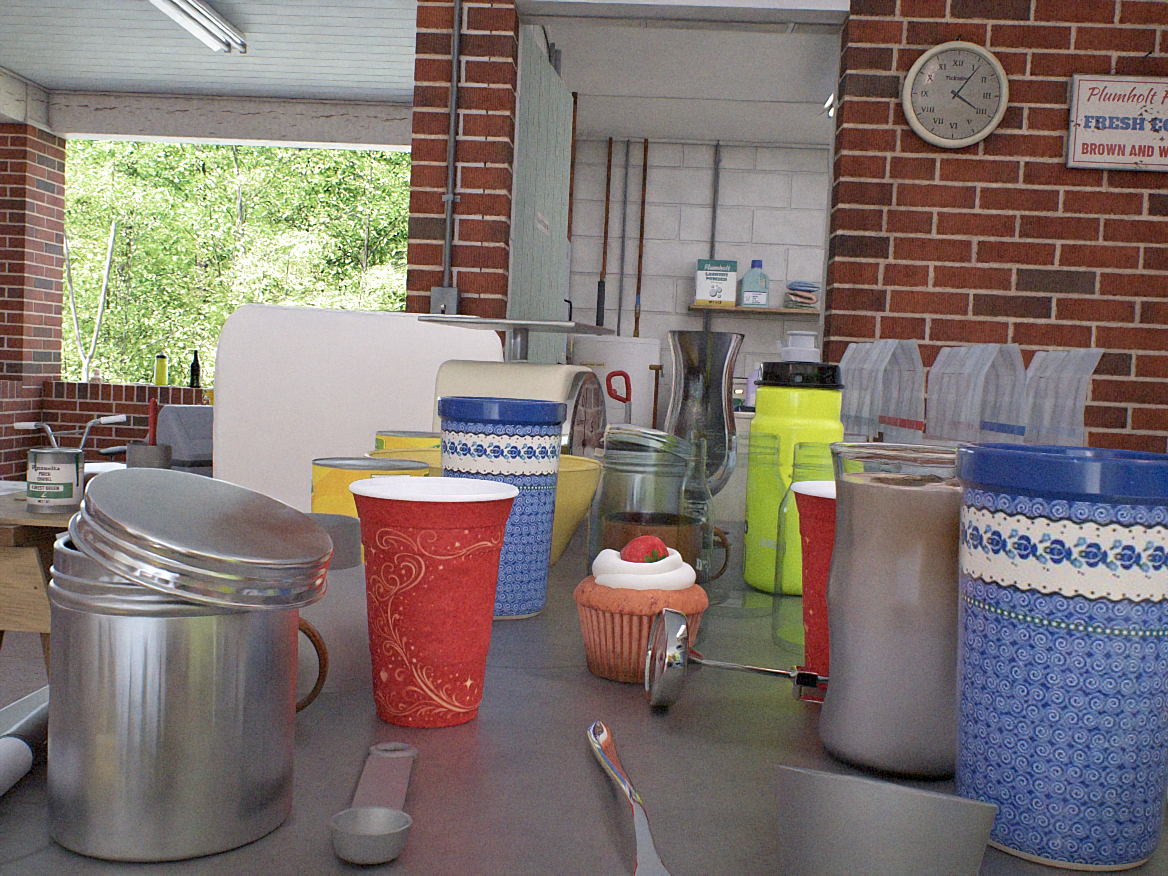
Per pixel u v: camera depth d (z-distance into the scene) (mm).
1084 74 2902
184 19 4776
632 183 6310
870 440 3003
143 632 360
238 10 4816
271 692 387
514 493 523
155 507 377
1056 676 389
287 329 1938
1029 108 2932
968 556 418
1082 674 386
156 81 6141
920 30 2935
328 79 5919
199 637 365
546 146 3664
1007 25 2924
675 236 6313
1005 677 401
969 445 421
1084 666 386
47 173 6478
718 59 4680
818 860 336
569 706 561
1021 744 398
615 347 5841
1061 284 2952
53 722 376
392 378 1972
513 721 533
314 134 6395
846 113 2956
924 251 2965
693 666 565
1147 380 2958
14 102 6132
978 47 2882
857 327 2985
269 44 5313
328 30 5044
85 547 363
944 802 328
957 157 2951
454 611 510
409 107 6359
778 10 2969
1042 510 388
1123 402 2962
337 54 5430
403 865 374
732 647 702
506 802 433
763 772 480
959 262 2966
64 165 6660
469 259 3028
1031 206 2946
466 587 511
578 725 532
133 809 363
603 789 451
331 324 1957
